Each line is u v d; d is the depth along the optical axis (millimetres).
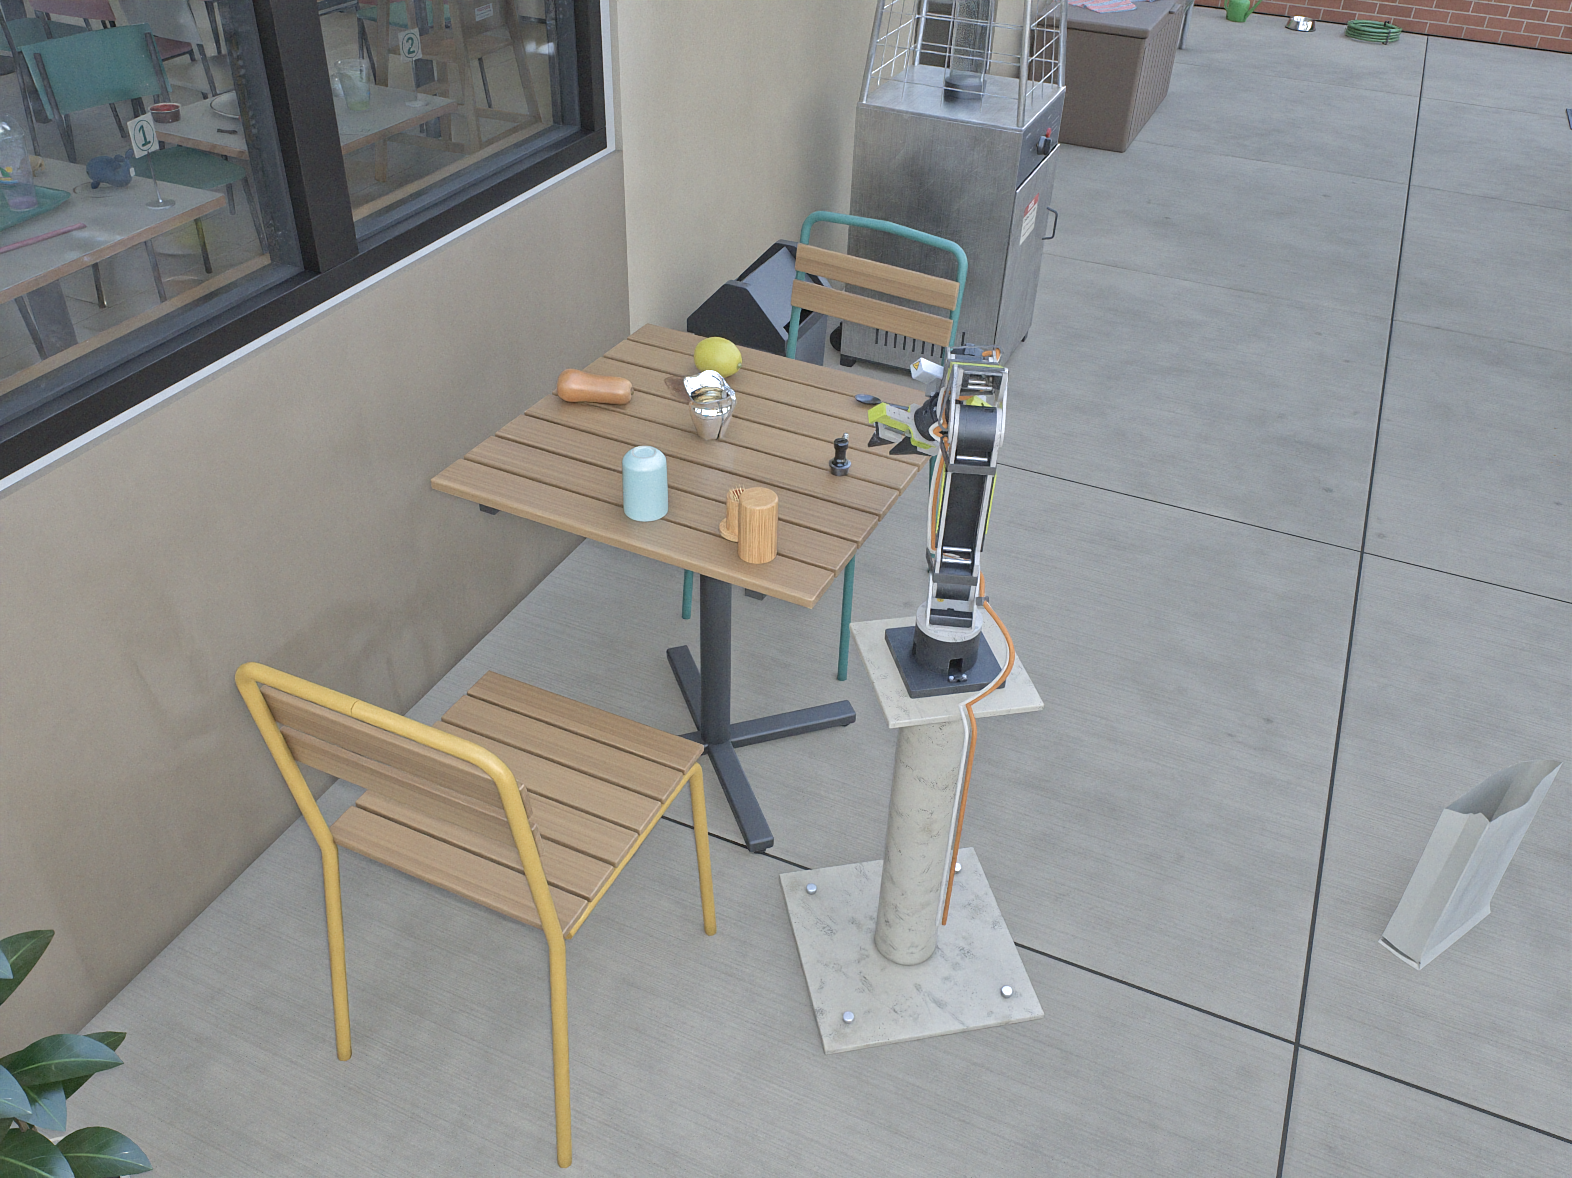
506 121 5971
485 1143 1929
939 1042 2097
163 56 5062
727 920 2283
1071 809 2532
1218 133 6206
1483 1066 2092
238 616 2145
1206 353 4221
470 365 2571
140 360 1895
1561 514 3486
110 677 1924
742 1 3241
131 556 1900
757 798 2527
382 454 2386
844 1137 1957
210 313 2015
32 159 3097
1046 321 4379
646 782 1919
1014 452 3654
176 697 2061
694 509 2022
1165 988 2197
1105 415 3851
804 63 3702
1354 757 2679
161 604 1980
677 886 2342
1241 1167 1939
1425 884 2183
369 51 6071
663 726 2685
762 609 3021
